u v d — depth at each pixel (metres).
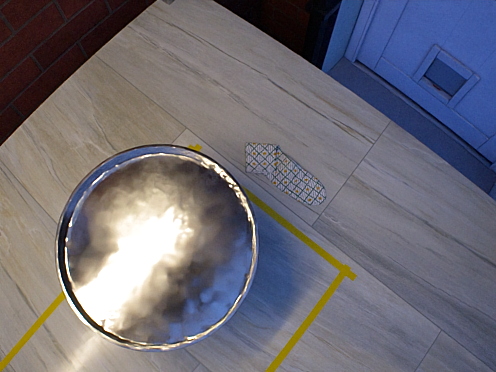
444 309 0.691
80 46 0.930
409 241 0.737
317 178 0.779
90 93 0.842
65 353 0.660
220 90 0.845
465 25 1.225
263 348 0.671
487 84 1.338
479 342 0.668
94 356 0.660
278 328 0.683
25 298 0.691
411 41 1.465
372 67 1.737
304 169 0.779
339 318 0.689
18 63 0.801
